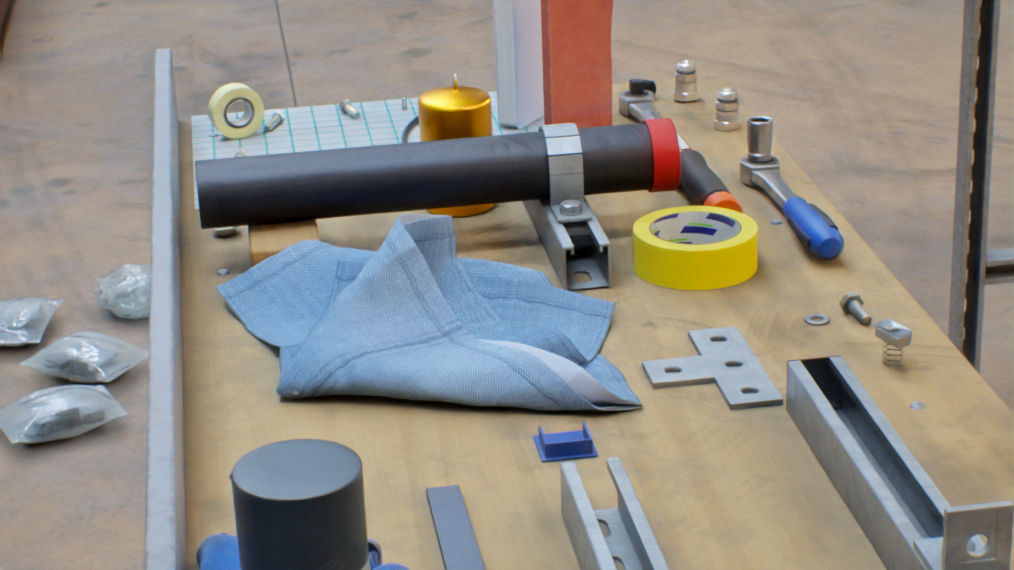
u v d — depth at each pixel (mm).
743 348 1623
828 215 1895
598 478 1445
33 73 5527
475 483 1445
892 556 1302
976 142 3199
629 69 5346
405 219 1673
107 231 4410
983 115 3182
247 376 1623
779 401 1538
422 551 1361
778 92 5117
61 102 5276
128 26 5927
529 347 1574
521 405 1538
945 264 4058
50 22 6001
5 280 4176
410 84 5300
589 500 1416
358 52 5589
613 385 1573
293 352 1618
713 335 1648
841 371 1494
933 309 3860
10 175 4769
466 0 6044
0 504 3299
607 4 2054
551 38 1991
